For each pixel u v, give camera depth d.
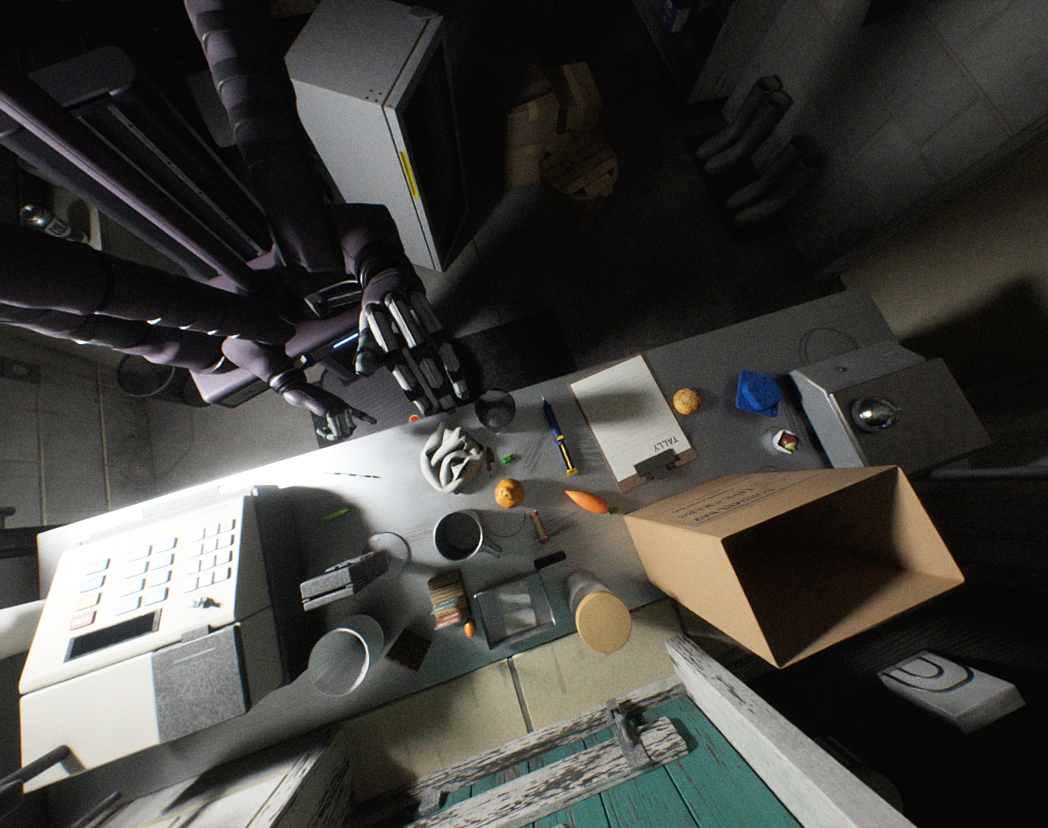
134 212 0.605
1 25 1.228
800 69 1.756
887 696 0.721
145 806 0.609
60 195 1.136
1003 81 1.194
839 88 1.628
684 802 0.488
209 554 0.586
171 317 0.430
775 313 0.904
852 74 1.568
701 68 2.039
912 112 1.424
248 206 0.702
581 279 1.945
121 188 0.493
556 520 0.772
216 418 1.704
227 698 0.512
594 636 0.561
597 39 2.342
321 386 1.493
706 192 2.105
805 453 0.826
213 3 0.291
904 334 1.784
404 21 1.161
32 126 0.406
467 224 1.995
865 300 0.922
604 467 0.801
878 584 0.478
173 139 0.554
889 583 0.472
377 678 0.693
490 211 2.019
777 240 2.050
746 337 0.886
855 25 1.511
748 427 0.835
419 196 1.403
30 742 0.495
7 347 1.249
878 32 1.449
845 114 1.635
